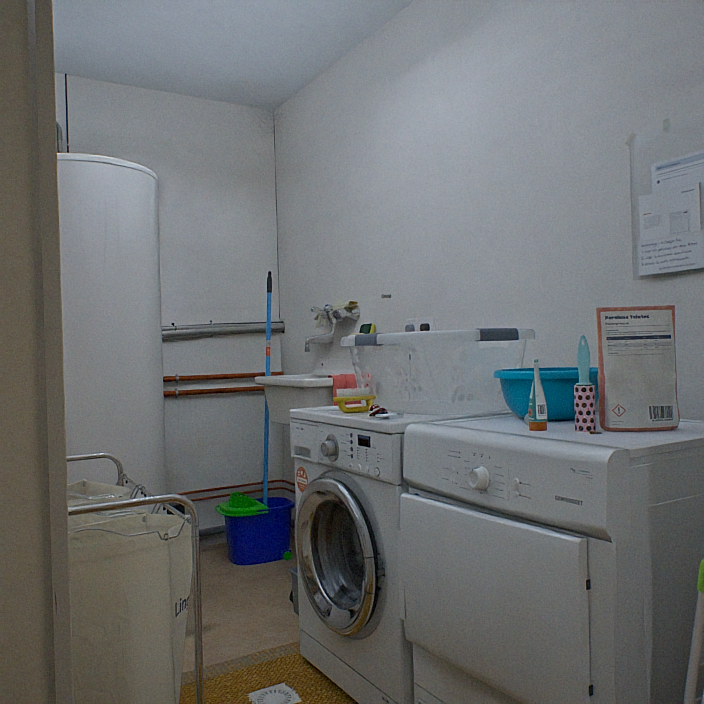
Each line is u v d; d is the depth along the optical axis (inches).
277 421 122.93
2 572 11.25
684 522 49.25
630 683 45.95
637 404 55.33
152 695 52.72
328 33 114.82
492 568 52.46
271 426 149.86
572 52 78.56
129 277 95.98
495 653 52.64
